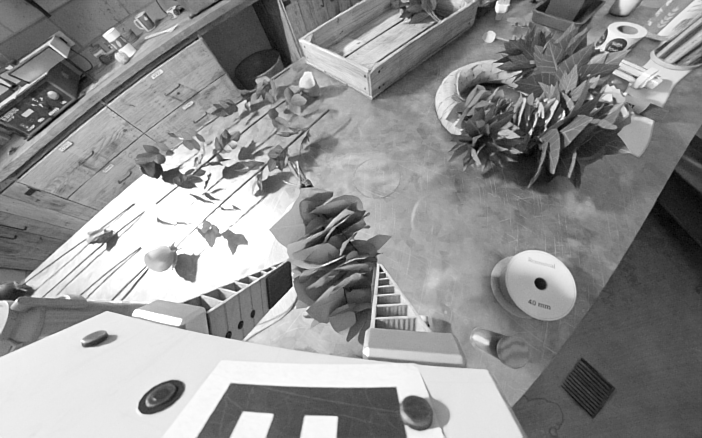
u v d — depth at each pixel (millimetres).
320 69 580
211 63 1268
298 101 481
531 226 307
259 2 1471
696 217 791
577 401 766
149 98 1176
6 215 1028
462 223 333
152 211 497
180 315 73
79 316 226
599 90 276
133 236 476
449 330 277
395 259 332
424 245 332
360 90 504
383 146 429
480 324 271
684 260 853
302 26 1458
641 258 906
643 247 922
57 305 209
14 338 175
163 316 72
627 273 898
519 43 350
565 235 291
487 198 341
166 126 1338
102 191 1314
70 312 220
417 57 487
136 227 486
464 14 482
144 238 465
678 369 715
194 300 95
